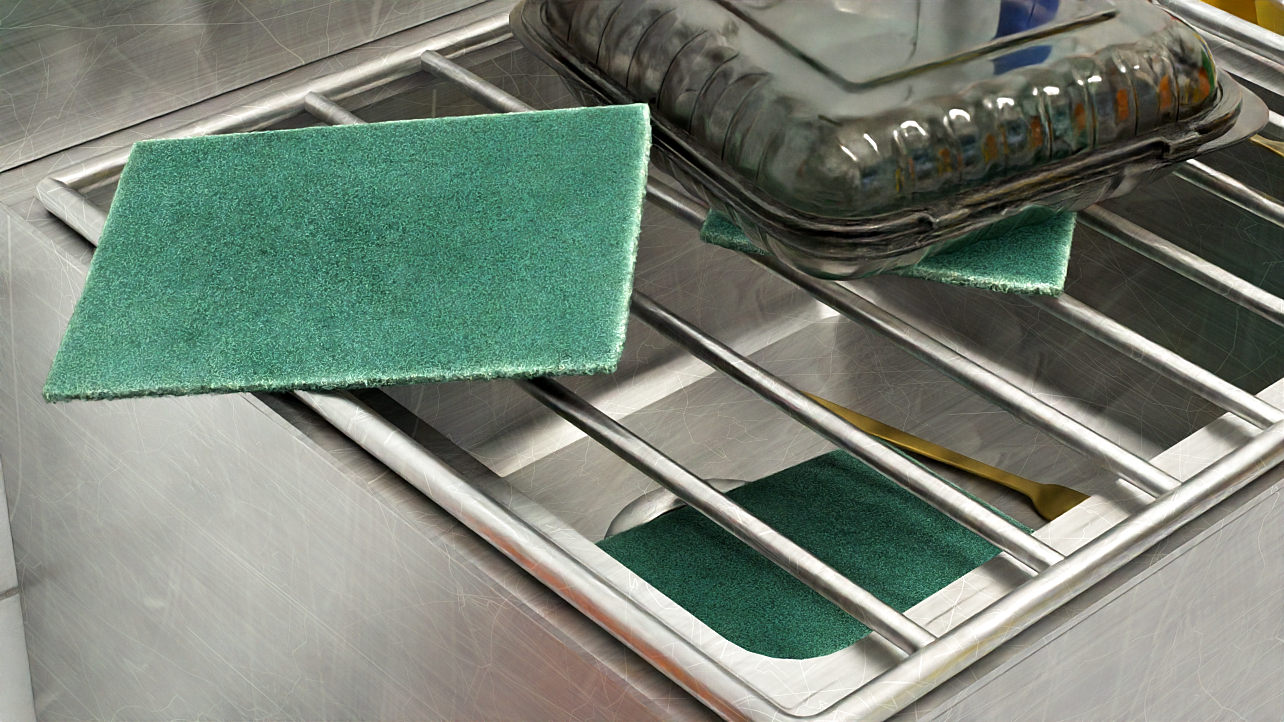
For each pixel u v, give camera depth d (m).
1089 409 1.174
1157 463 0.810
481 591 0.755
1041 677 0.746
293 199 0.868
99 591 0.987
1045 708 0.758
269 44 1.002
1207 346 1.111
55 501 0.988
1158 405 1.145
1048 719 0.763
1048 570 0.742
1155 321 1.129
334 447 0.800
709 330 1.212
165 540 0.920
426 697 0.808
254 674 0.904
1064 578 0.739
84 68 0.943
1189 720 0.843
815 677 0.715
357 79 0.993
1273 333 1.080
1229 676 0.851
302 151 0.887
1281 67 1.058
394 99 1.005
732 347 1.218
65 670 1.049
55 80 0.936
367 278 0.832
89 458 0.946
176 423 0.876
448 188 0.858
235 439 0.845
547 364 0.788
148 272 0.853
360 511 0.796
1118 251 1.132
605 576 0.750
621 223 0.830
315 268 0.840
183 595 0.926
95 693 1.032
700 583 1.042
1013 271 0.872
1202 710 0.847
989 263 0.876
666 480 0.778
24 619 1.064
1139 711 0.810
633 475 1.131
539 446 1.143
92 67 0.946
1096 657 0.767
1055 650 0.744
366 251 0.841
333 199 0.865
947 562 1.054
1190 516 0.774
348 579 0.819
